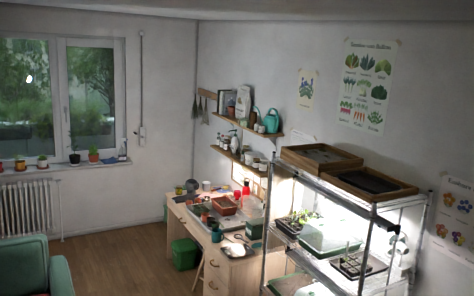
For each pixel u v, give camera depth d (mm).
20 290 2746
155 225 4915
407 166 2260
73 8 3779
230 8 2211
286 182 2768
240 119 3478
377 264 2333
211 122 4478
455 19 1871
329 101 2776
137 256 4220
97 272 3898
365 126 2507
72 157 4178
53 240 4415
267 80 3430
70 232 4499
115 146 4537
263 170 3333
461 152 1978
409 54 2191
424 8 1460
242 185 3944
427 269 2199
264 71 3460
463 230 1999
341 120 2688
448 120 2024
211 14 3055
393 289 2416
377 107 2412
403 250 2167
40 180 4116
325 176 2229
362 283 2008
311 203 3038
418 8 1476
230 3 1861
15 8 3687
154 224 4939
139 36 4302
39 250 2798
